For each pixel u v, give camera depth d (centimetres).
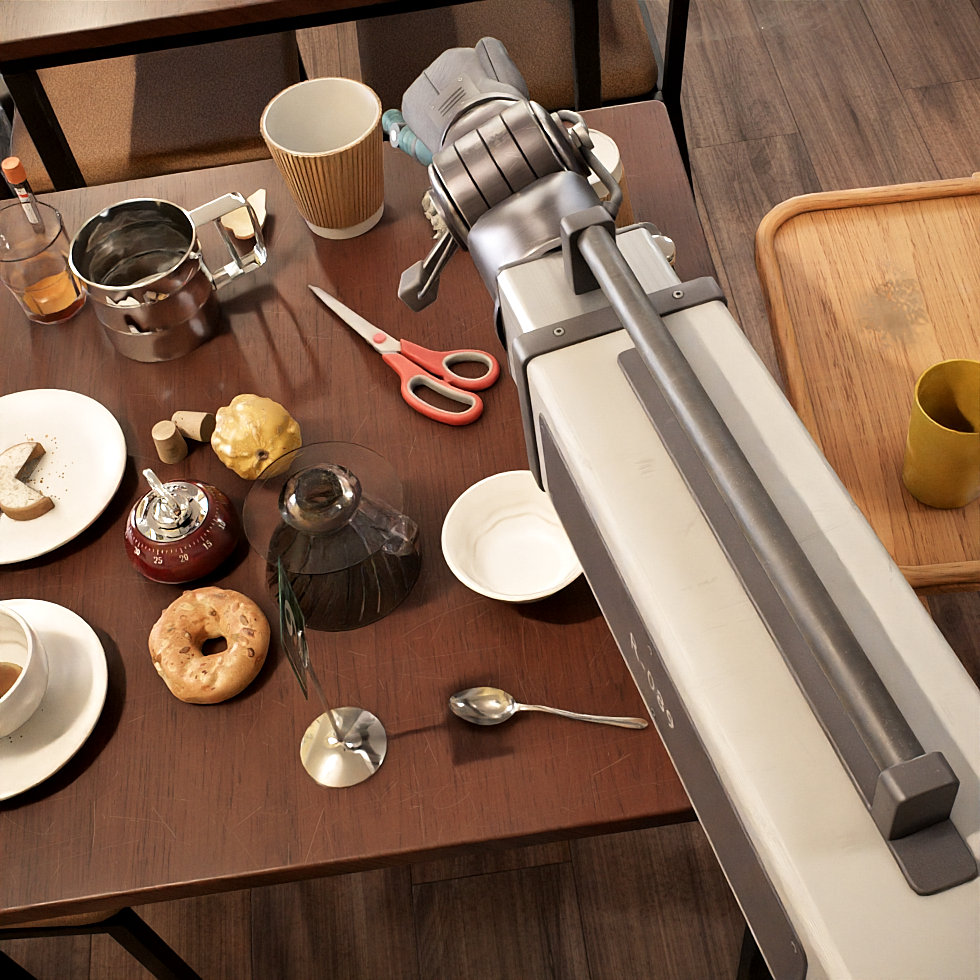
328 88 119.8
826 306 116.1
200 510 102.0
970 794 44.4
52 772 92.9
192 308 114.1
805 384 110.1
